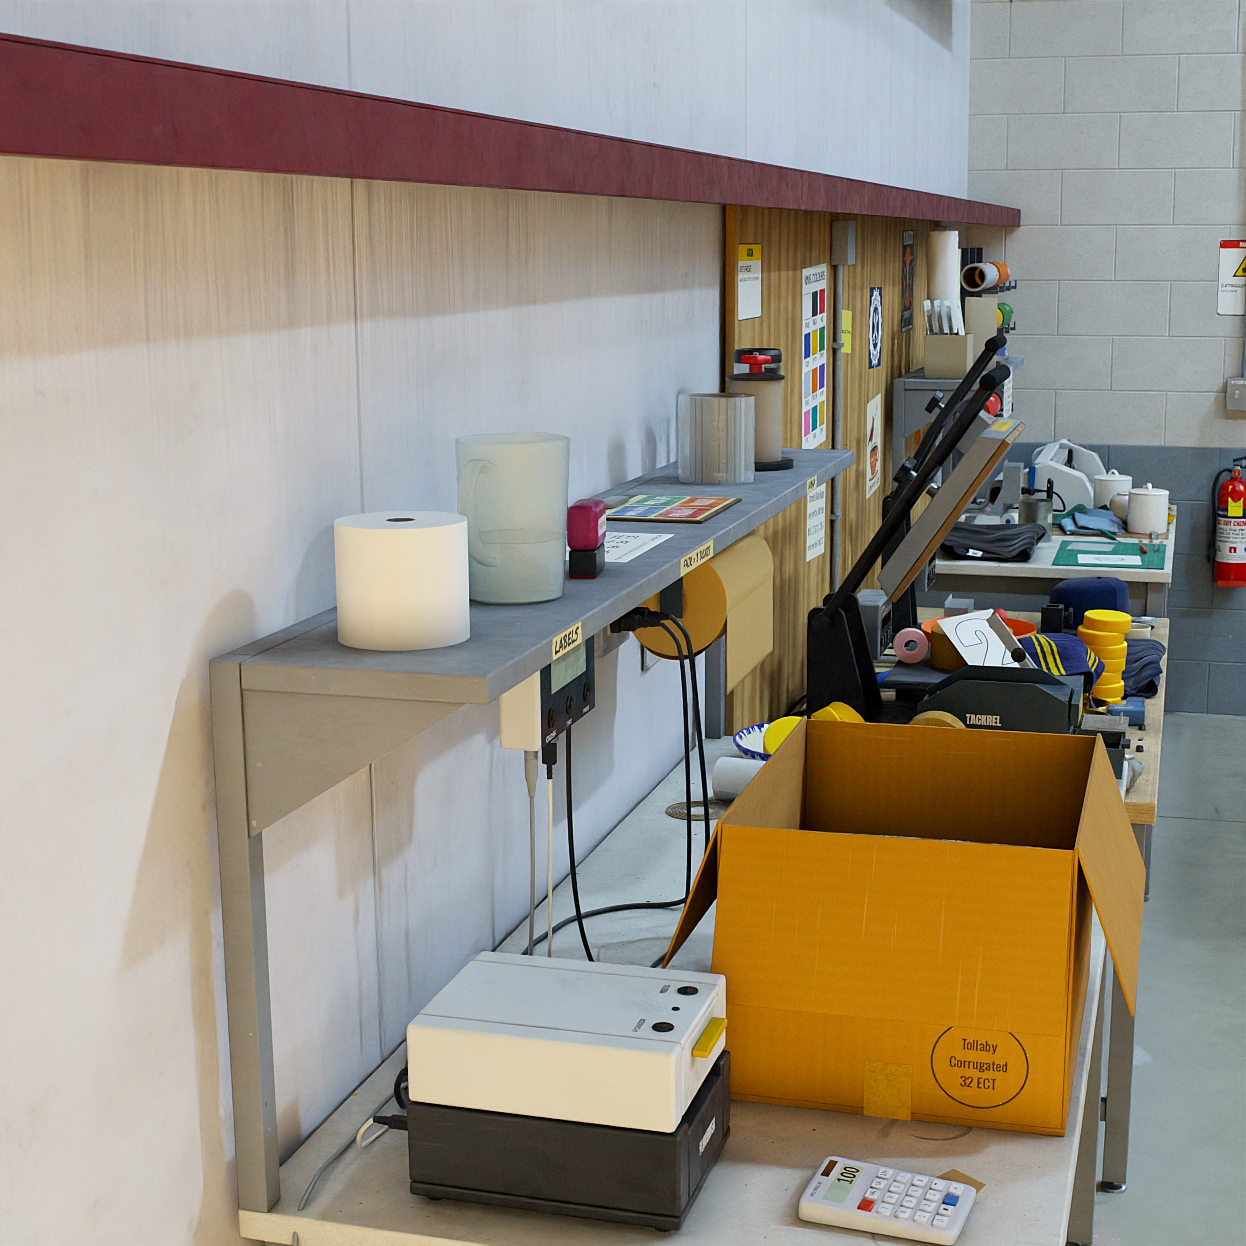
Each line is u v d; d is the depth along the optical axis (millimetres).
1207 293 7068
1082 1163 3393
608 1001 1807
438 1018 1770
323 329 1923
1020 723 3161
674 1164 1707
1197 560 7259
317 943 1977
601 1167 1727
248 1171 1769
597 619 1905
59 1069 1518
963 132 7049
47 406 1461
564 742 2751
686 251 3279
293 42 1826
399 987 2197
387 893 2150
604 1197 1732
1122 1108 3612
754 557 2815
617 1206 1731
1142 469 7253
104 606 1554
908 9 5611
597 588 2013
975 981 1860
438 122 1658
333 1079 2031
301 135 1406
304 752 1674
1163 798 6246
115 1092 1603
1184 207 7034
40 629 1467
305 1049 1960
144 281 1588
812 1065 1972
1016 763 2314
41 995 1489
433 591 1712
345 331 1973
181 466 1663
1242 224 6989
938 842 1890
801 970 1906
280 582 1858
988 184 7214
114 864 1586
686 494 2756
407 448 2146
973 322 5682
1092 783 2082
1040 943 1849
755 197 2860
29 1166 1482
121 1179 1617
